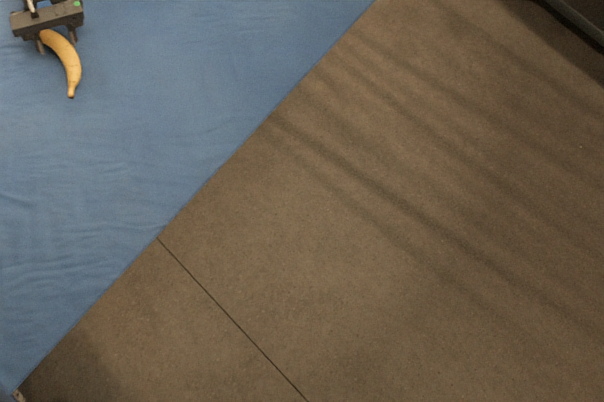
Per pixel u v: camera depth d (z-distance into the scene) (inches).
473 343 62.69
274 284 63.87
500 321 63.63
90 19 41.33
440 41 75.59
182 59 40.56
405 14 76.78
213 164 38.01
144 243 36.02
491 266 65.69
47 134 38.19
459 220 67.37
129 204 36.83
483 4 77.90
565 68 75.06
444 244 66.31
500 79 74.06
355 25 75.83
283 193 67.51
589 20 70.32
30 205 36.51
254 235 65.65
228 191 67.29
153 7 41.91
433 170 69.36
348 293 63.91
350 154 69.57
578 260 66.39
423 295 64.21
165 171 37.69
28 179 37.08
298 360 61.27
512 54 75.42
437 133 71.05
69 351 60.53
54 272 35.16
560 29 77.09
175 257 64.50
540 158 70.54
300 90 72.21
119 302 62.46
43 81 39.49
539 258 66.26
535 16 77.62
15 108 38.72
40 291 34.74
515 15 77.53
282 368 60.92
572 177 69.88
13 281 34.87
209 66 40.47
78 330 61.28
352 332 62.51
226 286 63.56
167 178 37.53
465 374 61.56
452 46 75.42
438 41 75.58
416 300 63.99
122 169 37.60
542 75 74.55
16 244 35.64
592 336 63.53
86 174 37.38
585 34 77.00
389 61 74.21
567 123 72.35
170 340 61.37
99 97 39.28
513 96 73.30
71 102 39.05
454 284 64.79
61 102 39.02
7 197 36.62
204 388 59.91
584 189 69.42
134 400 59.21
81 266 35.36
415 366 61.61
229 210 66.51
